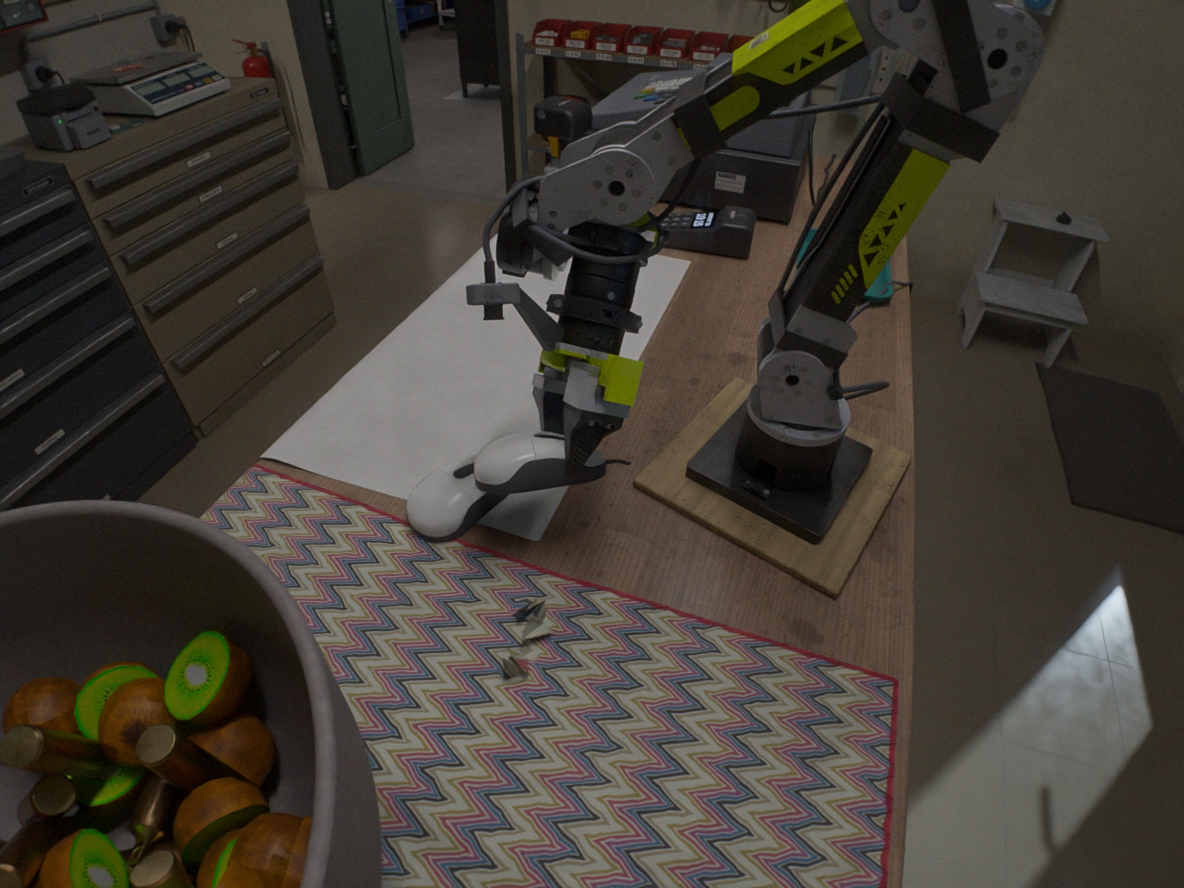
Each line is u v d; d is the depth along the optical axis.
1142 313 2.376
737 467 0.609
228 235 1.865
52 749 0.304
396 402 0.711
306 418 0.682
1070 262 2.292
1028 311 2.198
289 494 0.608
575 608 0.521
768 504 0.575
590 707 0.459
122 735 0.343
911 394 0.734
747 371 0.762
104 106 1.594
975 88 0.346
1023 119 2.131
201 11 3.035
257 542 0.565
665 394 0.728
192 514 1.758
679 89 0.432
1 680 0.369
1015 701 1.369
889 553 0.564
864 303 0.873
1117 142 2.048
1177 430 2.073
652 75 1.299
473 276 0.916
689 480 0.616
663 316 0.849
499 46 2.659
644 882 0.374
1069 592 1.584
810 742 0.439
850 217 0.425
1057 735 1.305
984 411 2.133
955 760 1.277
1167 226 2.144
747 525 0.576
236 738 0.362
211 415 1.990
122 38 1.716
